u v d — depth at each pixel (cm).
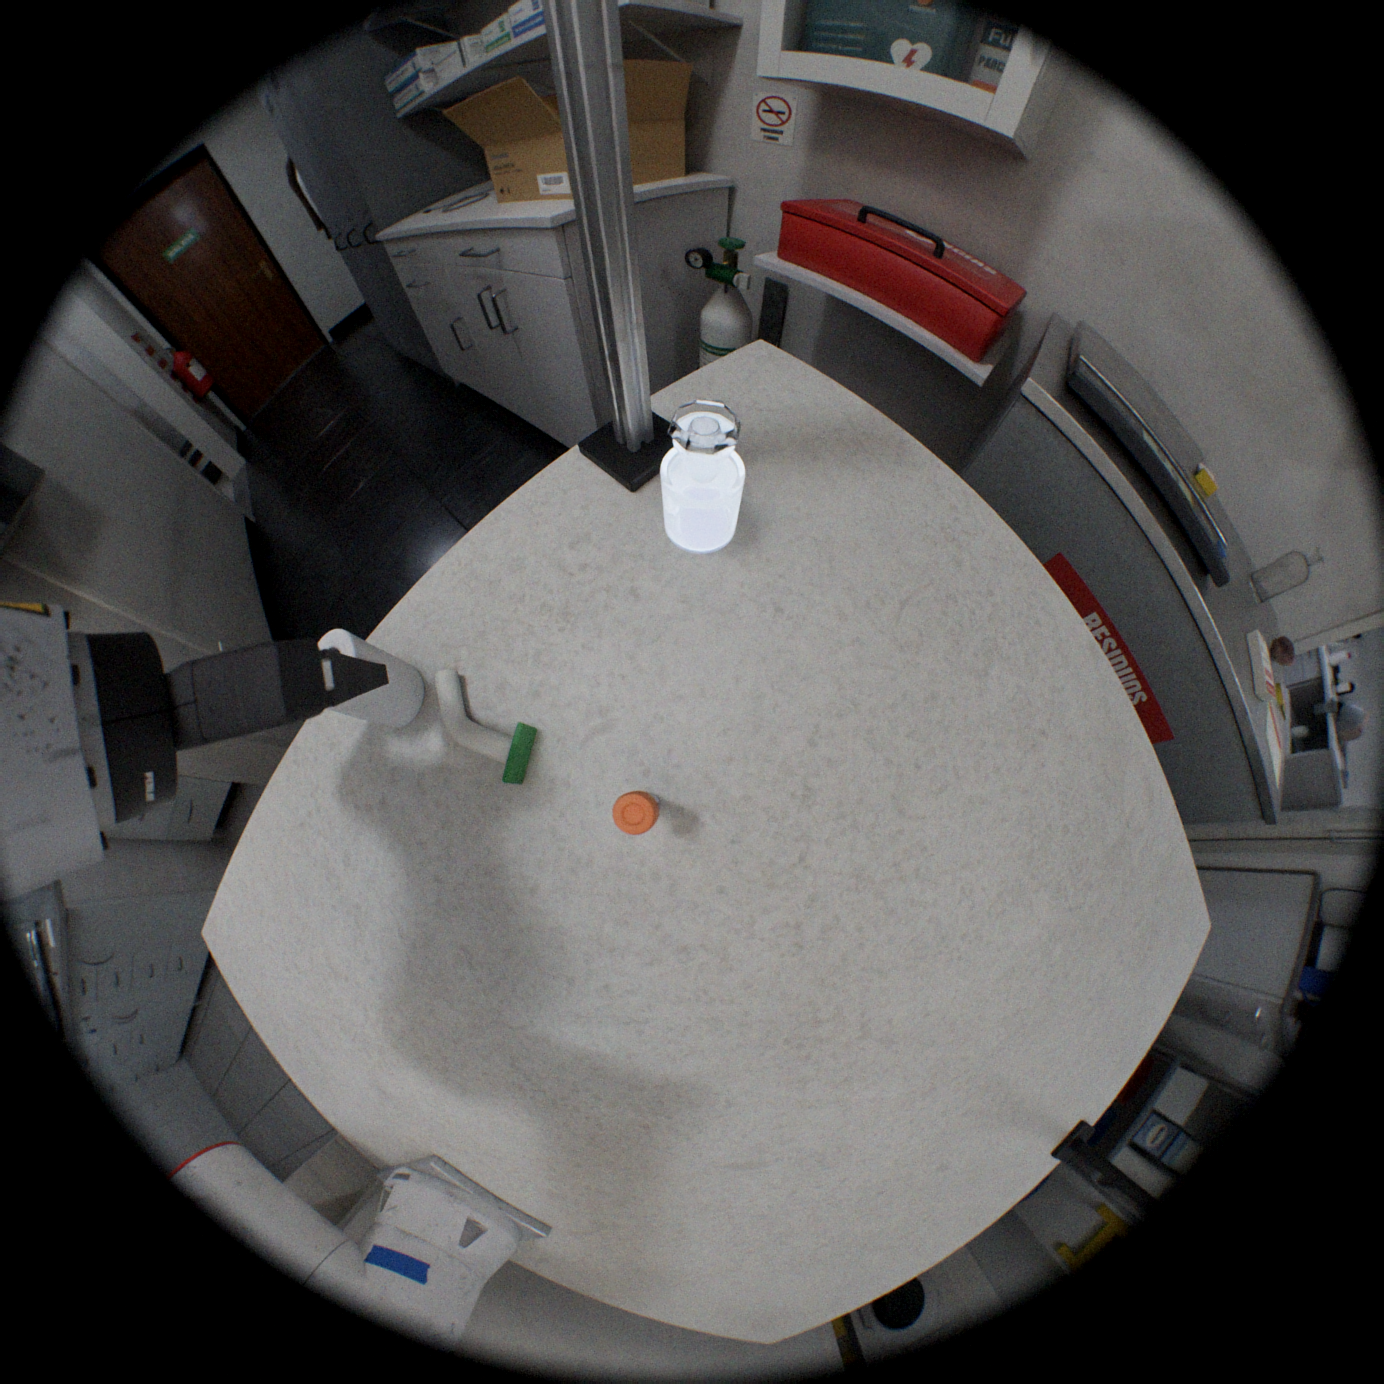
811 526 28.1
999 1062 16.7
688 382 31.9
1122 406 19.7
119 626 29.1
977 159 16.4
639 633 26.4
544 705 25.4
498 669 25.9
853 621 26.4
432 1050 18.6
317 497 132.7
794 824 23.5
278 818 23.0
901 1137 15.2
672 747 24.7
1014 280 33.2
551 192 39.8
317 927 20.8
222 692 7.0
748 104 25.3
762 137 32.8
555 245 45.1
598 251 12.9
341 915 21.3
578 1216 12.6
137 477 40.1
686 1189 14.6
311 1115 55.0
